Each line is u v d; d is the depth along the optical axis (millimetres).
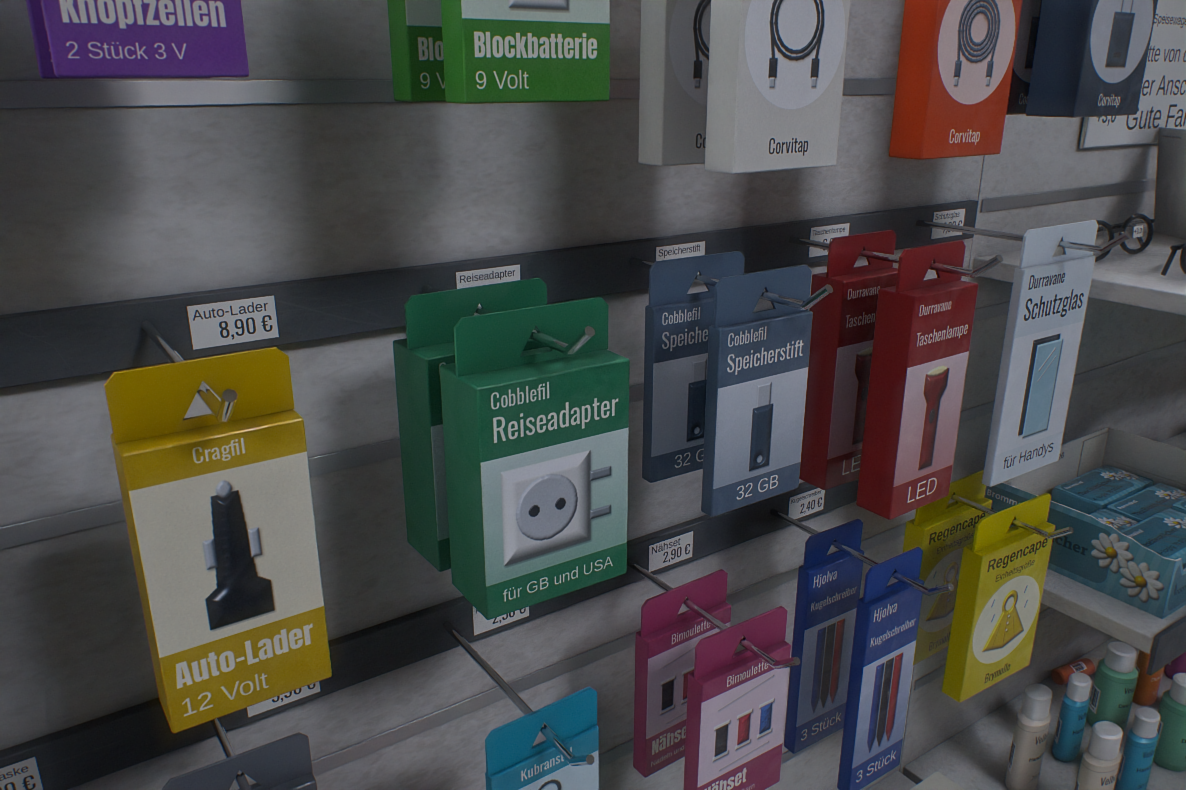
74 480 445
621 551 459
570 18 375
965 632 721
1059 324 671
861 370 627
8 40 384
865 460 604
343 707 569
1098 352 990
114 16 292
